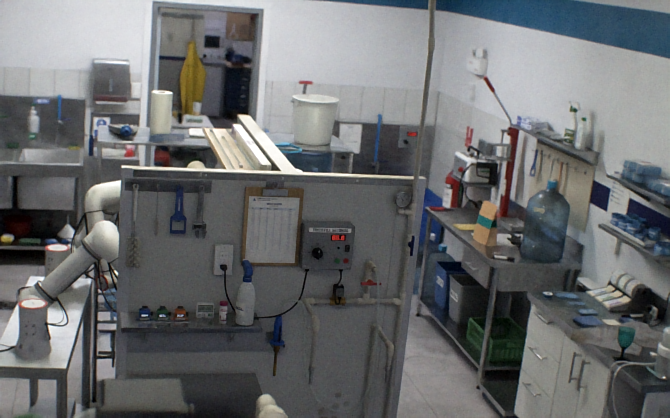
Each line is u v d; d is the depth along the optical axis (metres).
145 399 1.780
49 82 7.599
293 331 3.875
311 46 8.004
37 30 7.464
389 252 3.873
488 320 5.807
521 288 5.837
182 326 3.601
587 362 4.592
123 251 3.617
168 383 1.862
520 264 5.731
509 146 6.636
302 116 5.247
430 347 6.527
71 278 3.951
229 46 14.989
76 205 7.343
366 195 3.781
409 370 6.120
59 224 7.940
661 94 5.031
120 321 3.637
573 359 4.675
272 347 3.768
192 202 3.628
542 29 6.432
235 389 3.723
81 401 5.285
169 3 7.638
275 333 3.778
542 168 6.279
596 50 5.716
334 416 4.028
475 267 5.968
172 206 3.615
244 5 7.771
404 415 5.490
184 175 3.590
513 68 6.875
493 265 5.692
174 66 11.494
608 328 4.756
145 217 3.603
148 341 3.745
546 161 6.312
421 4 8.115
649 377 4.191
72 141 7.757
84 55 7.602
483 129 7.392
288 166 3.815
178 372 3.811
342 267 3.762
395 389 4.056
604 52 5.623
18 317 4.206
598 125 5.679
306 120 5.242
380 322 3.953
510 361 6.023
